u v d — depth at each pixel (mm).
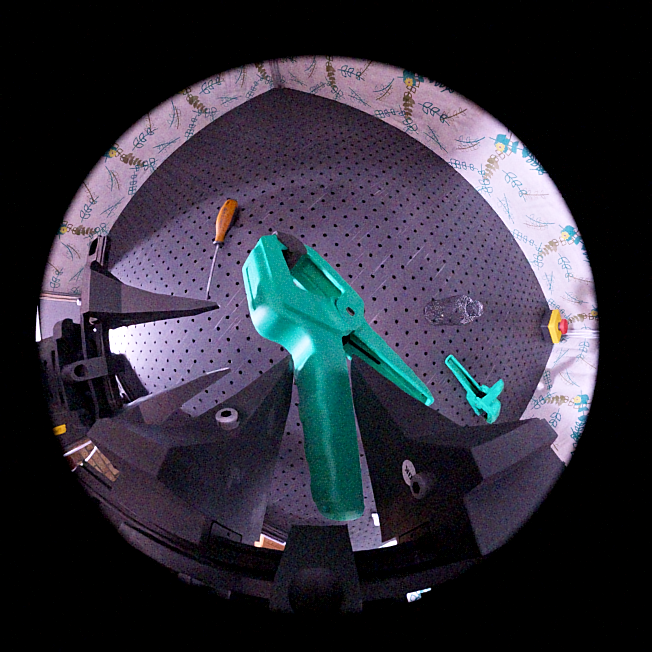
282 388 76
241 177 312
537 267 286
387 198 310
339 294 168
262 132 303
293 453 331
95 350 74
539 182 138
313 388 88
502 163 177
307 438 80
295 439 330
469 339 319
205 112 252
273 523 337
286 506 338
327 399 82
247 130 302
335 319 110
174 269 320
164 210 315
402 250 314
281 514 340
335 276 153
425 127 241
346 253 316
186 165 308
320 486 63
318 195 312
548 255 228
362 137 302
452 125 188
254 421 53
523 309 314
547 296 300
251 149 306
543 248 232
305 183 311
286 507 338
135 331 326
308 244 316
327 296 172
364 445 73
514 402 323
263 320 102
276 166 309
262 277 105
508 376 321
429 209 309
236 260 318
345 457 69
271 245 124
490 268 312
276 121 300
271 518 341
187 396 87
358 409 80
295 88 284
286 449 331
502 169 189
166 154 292
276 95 292
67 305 431
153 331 325
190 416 334
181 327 324
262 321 102
